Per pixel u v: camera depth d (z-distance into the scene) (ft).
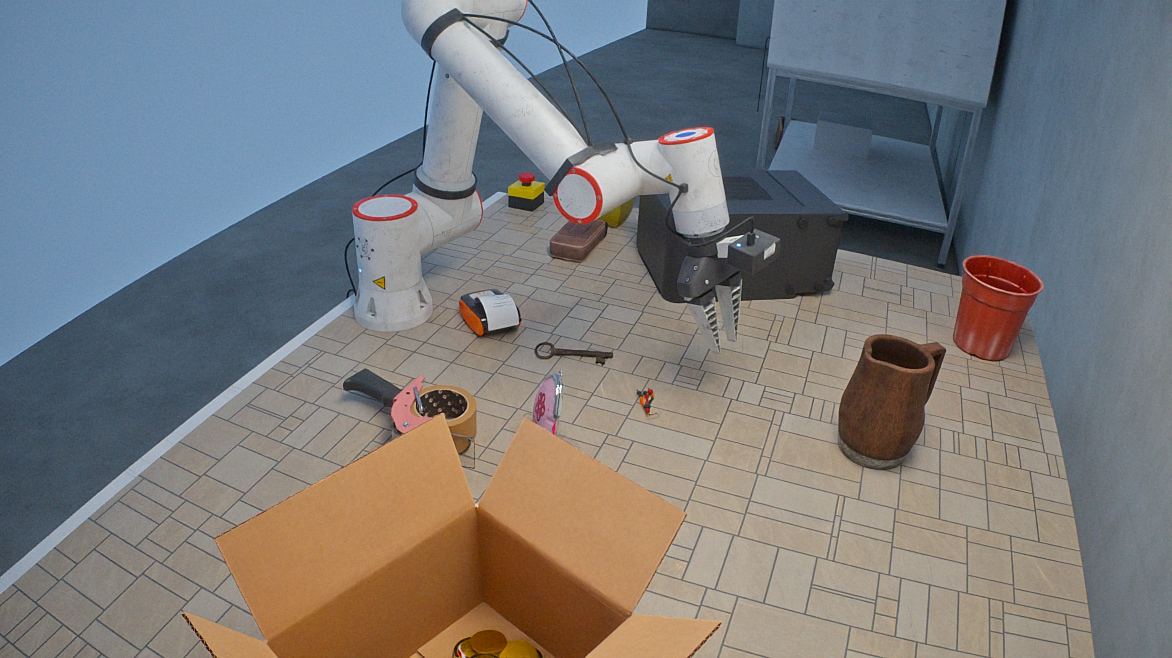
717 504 3.335
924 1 9.969
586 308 4.796
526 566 2.456
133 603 2.578
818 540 3.156
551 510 2.391
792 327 4.723
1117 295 4.709
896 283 5.356
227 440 3.491
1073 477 4.852
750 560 3.050
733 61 25.910
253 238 11.537
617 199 3.419
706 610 2.818
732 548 3.107
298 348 4.231
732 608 2.829
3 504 6.103
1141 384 4.019
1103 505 4.181
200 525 2.992
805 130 15.625
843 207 11.962
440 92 4.120
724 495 3.388
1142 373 4.036
